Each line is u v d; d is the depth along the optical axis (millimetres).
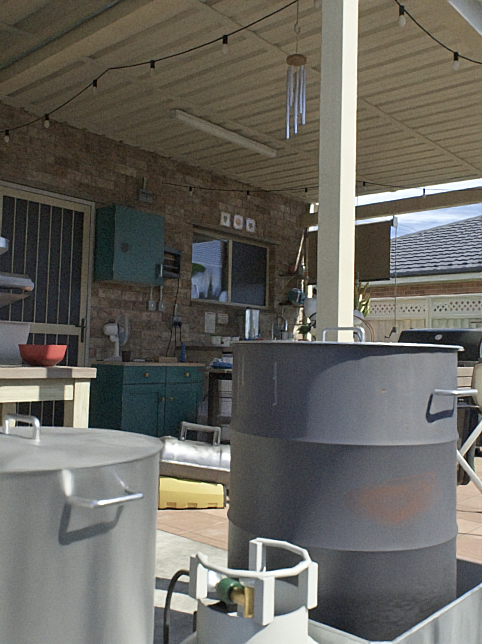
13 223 4851
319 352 1361
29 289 2688
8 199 4825
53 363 2659
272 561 1381
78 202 5270
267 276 7239
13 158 4852
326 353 1356
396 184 6642
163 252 5599
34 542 763
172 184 5920
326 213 2110
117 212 5235
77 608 787
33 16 3478
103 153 5475
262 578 1043
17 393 2413
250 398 1466
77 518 791
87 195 5348
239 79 4193
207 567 1089
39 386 2482
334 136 2109
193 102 4625
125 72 4159
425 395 1379
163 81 4276
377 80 4137
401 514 1338
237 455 1508
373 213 6912
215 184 6507
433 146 5332
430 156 5695
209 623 1082
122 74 4157
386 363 1348
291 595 1208
